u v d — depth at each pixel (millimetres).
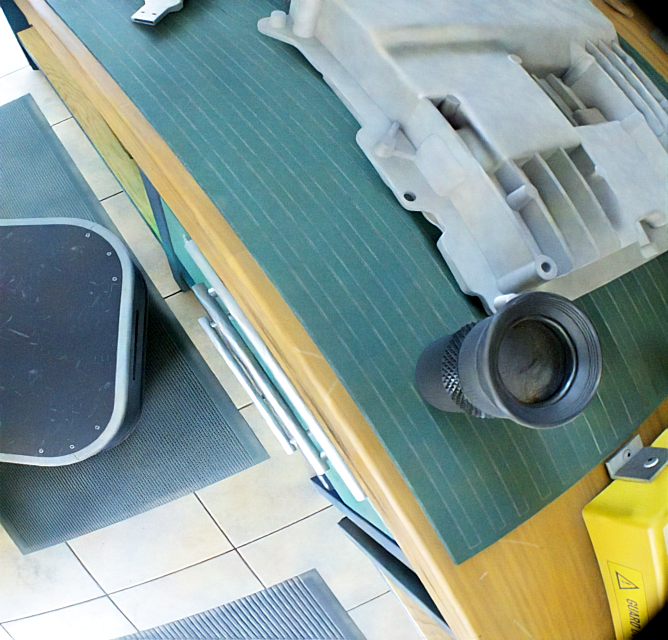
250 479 976
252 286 176
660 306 167
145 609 914
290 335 172
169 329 1042
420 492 156
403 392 164
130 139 205
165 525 959
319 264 174
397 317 169
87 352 783
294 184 181
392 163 173
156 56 196
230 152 184
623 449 152
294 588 915
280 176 182
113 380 773
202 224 183
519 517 151
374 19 152
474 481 155
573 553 148
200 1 206
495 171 154
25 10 243
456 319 169
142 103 191
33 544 948
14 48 1240
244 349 366
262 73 193
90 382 773
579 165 154
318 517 954
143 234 1092
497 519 151
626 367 162
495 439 159
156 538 953
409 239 175
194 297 1059
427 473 157
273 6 204
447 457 158
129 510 965
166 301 1059
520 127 146
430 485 156
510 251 148
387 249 175
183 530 956
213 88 192
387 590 907
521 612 143
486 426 160
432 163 162
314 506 960
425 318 169
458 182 156
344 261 174
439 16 153
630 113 154
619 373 162
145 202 893
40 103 1183
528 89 151
